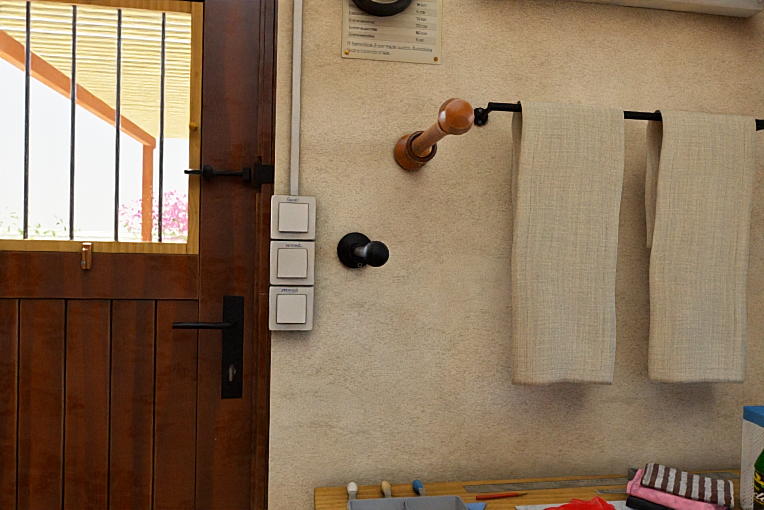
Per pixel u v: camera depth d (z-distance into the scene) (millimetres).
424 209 1103
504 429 1138
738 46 1200
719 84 1195
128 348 1193
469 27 1109
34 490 1171
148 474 1205
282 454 1071
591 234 1048
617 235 1059
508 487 1068
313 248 1042
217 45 1200
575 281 1046
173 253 1197
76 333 1177
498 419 1136
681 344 1071
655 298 1078
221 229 1209
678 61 1179
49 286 1160
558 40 1138
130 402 1196
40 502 1173
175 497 1215
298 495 1077
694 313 1077
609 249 1055
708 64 1190
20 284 1152
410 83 1093
